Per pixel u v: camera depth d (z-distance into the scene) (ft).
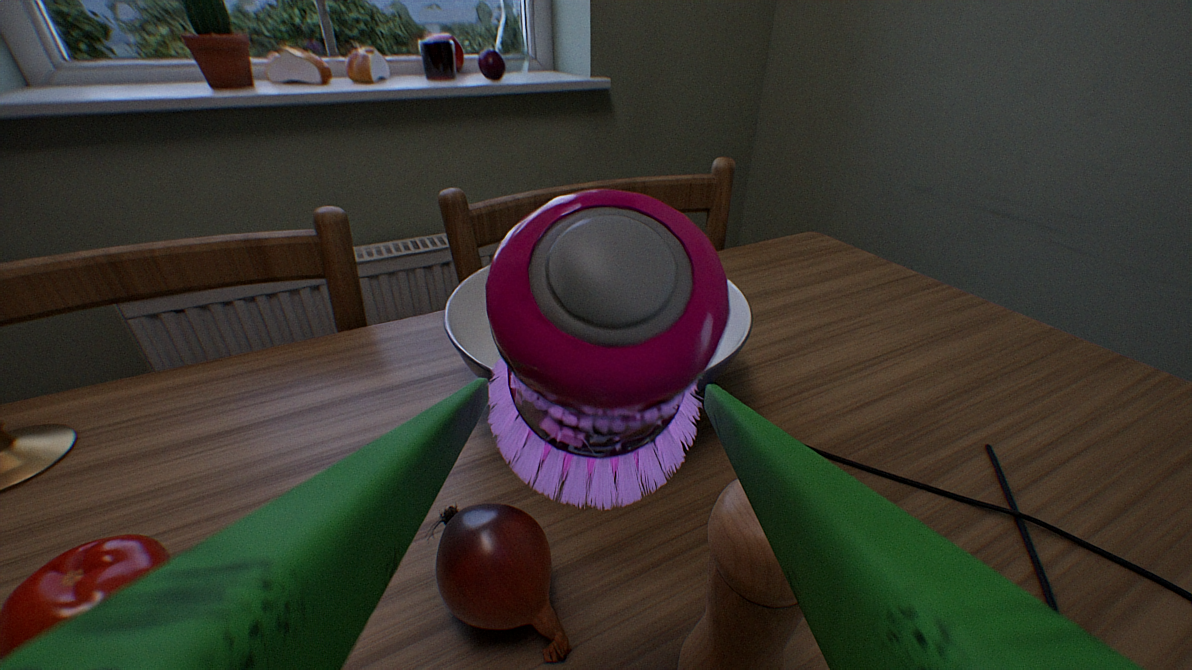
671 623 1.065
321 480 0.284
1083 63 2.459
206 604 0.181
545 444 0.539
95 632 0.167
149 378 1.772
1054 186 2.664
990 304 2.274
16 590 0.923
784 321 2.134
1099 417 1.631
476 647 1.023
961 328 2.095
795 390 1.737
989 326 2.110
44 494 1.344
